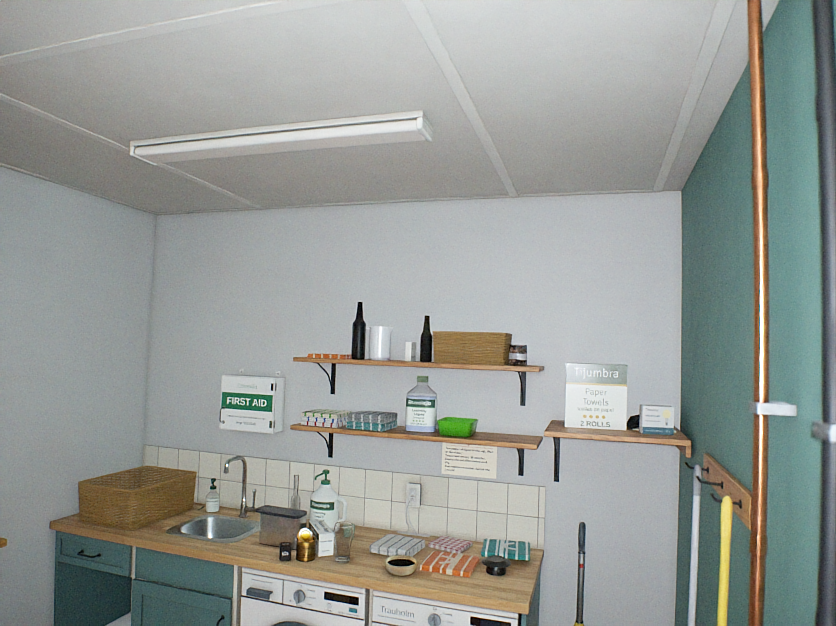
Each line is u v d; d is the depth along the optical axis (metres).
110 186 2.875
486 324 2.867
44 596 2.769
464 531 2.823
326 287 3.138
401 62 1.536
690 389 2.317
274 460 3.154
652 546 2.576
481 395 2.852
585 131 1.975
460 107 1.816
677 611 2.458
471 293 2.900
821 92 0.794
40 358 2.761
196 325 3.372
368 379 3.032
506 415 2.809
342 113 1.893
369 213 3.092
